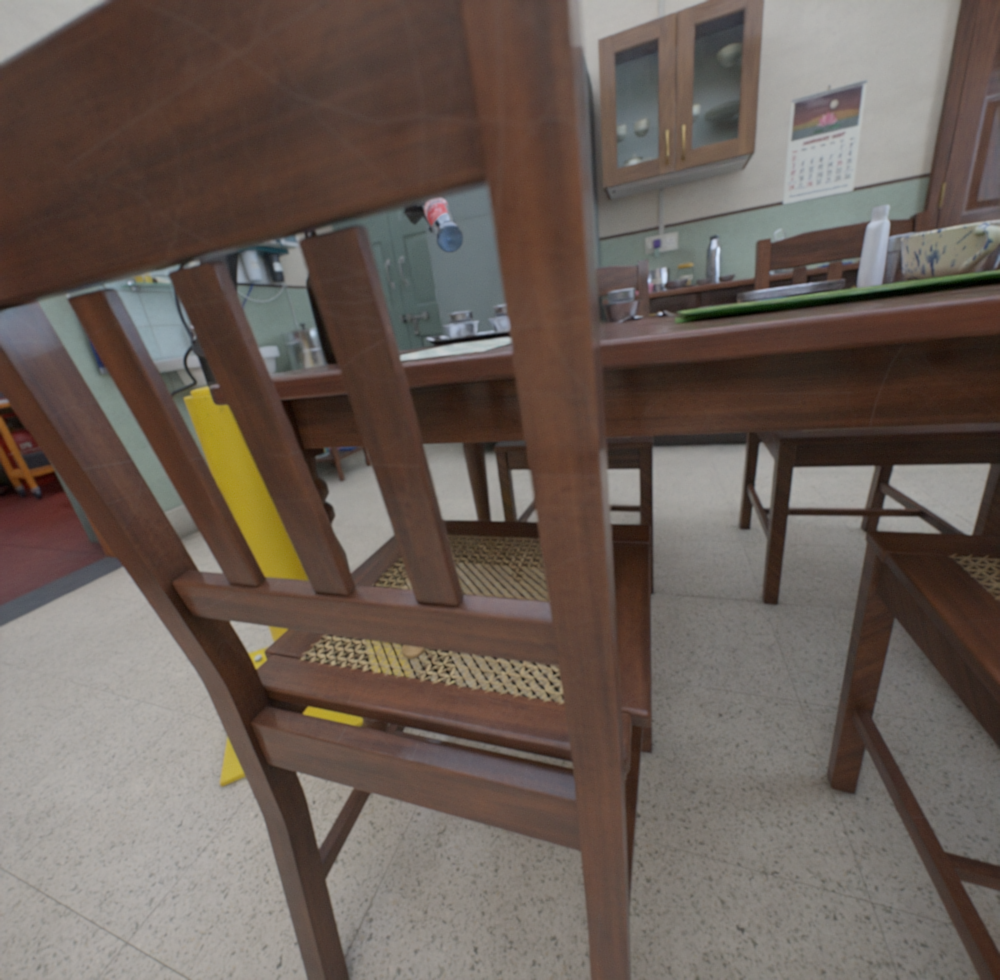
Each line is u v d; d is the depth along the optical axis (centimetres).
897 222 114.7
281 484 27.1
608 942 36.2
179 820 80.6
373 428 22.9
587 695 26.4
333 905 65.2
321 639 51.9
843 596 114.3
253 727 43.5
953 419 40.3
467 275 245.9
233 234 19.4
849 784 69.9
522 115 13.8
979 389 38.9
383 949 59.7
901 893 58.3
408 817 75.8
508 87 13.6
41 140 20.0
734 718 85.5
